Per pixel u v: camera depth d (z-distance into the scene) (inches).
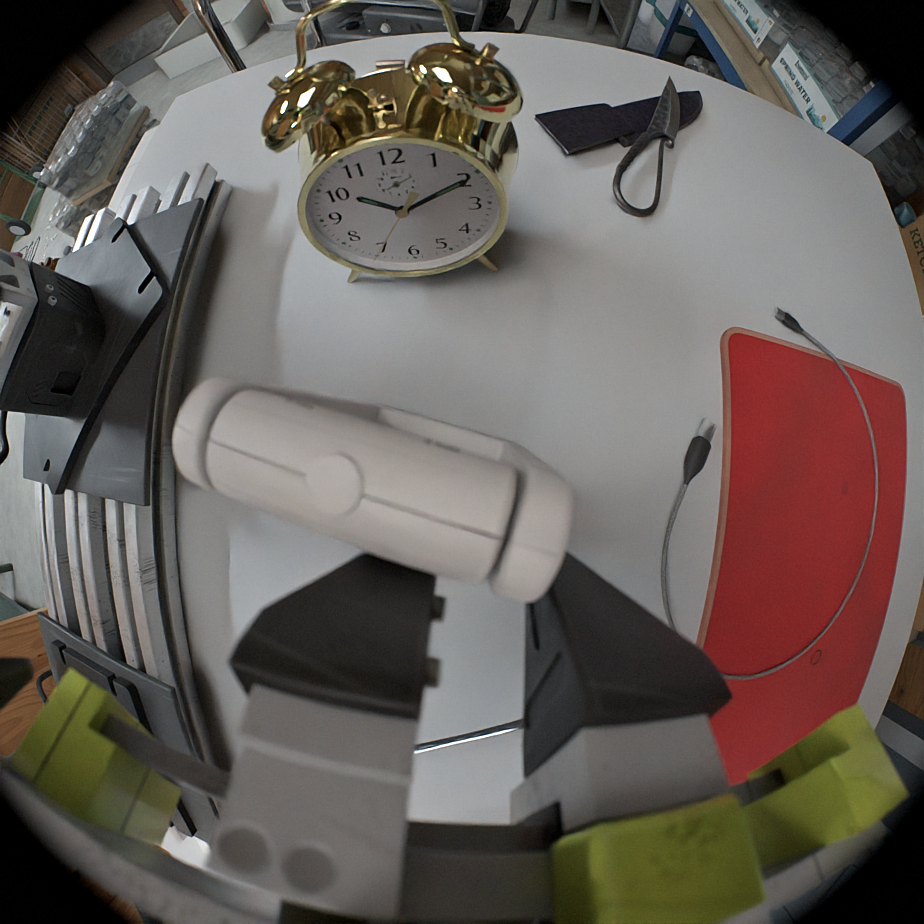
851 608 7.63
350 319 8.40
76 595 7.18
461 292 8.30
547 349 8.23
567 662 2.11
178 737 6.79
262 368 8.49
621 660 2.00
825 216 7.77
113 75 41.18
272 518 8.48
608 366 8.17
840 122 9.22
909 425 7.63
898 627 7.59
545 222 8.22
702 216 8.03
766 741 7.74
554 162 8.20
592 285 8.18
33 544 41.20
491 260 8.27
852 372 7.65
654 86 8.03
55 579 7.24
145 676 6.90
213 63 40.05
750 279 7.98
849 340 7.80
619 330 8.16
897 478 7.53
